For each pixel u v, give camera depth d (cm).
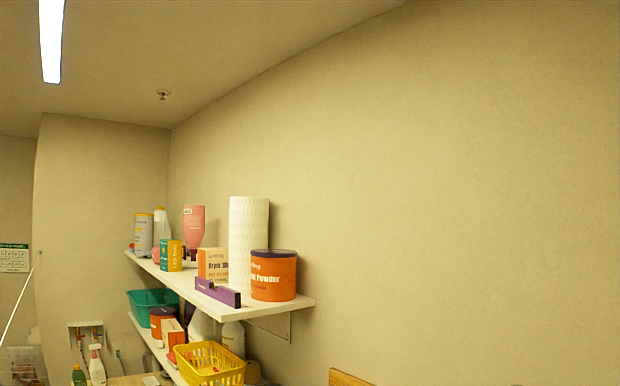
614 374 34.8
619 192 38.4
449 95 62.8
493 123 55.9
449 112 62.9
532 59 49.4
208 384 85.4
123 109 150.5
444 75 63.6
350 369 78.4
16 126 156.0
